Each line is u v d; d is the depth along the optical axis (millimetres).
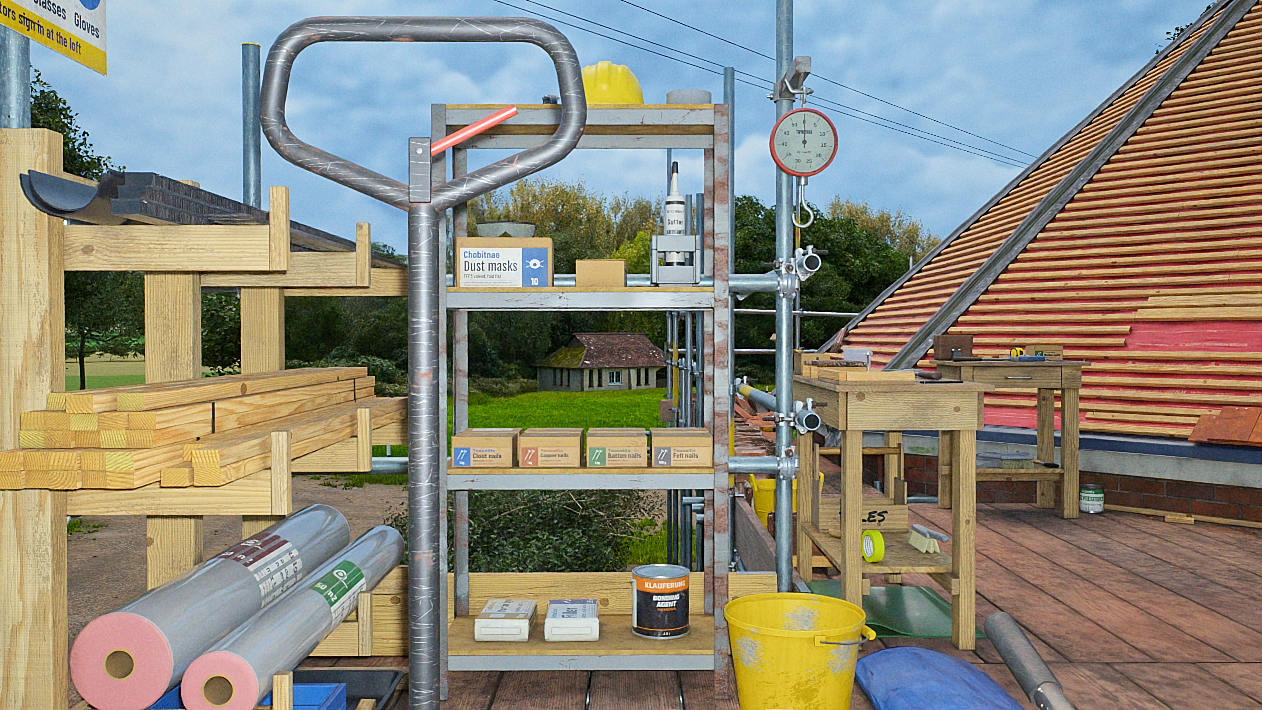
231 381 1779
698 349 5994
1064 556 3972
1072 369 4761
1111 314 5597
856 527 2784
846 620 2297
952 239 8531
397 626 2738
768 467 2719
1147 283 5642
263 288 2463
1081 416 5176
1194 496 4871
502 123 2396
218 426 1620
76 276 45799
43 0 1736
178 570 1982
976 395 2768
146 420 1399
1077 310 5803
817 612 2361
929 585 3516
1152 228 5957
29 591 1491
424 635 1064
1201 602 3285
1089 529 4534
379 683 2437
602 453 2444
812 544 3714
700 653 2419
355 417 2060
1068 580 3583
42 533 1489
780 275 2751
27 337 1485
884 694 2338
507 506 9806
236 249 1530
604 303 2404
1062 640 2880
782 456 2726
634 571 2581
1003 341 5899
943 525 4623
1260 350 4912
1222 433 4569
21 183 1394
